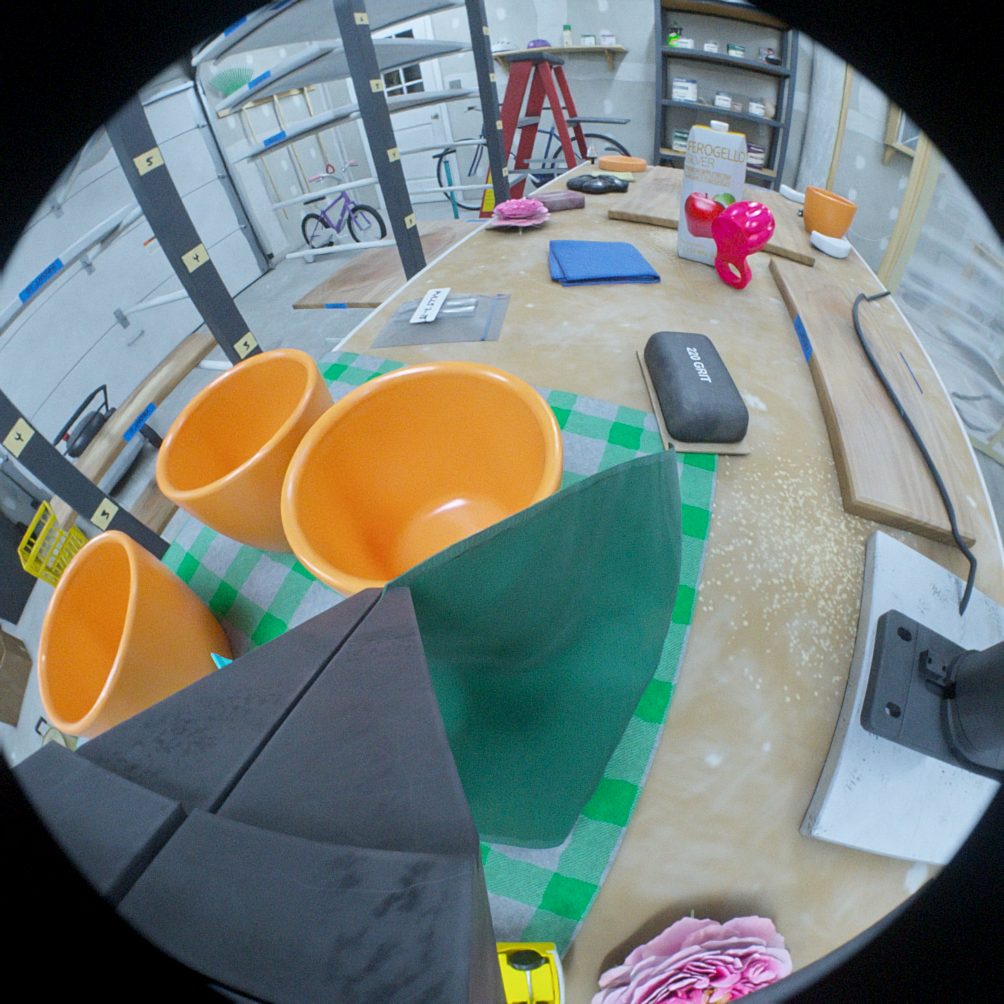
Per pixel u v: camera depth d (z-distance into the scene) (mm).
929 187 492
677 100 1557
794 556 213
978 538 187
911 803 104
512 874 140
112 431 456
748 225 310
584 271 412
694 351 274
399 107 718
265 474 172
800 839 125
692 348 277
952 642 137
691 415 241
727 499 242
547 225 548
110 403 1897
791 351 323
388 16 441
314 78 519
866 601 182
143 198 229
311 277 2463
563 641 186
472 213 2812
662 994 75
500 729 180
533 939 119
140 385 524
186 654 156
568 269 418
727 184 326
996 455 967
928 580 170
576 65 1726
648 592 192
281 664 54
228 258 2395
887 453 224
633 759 166
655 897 126
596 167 859
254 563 250
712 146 296
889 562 184
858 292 370
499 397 181
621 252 442
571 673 188
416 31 1630
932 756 112
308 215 2441
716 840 137
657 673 188
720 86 1481
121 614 183
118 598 180
